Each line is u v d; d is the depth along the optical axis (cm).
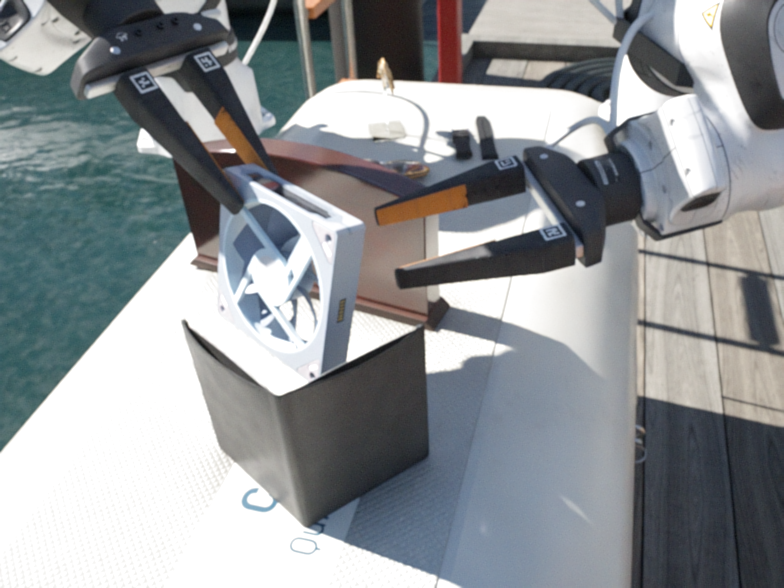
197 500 51.2
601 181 49.8
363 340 63.9
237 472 52.9
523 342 63.0
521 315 65.8
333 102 107.1
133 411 58.5
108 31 48.4
